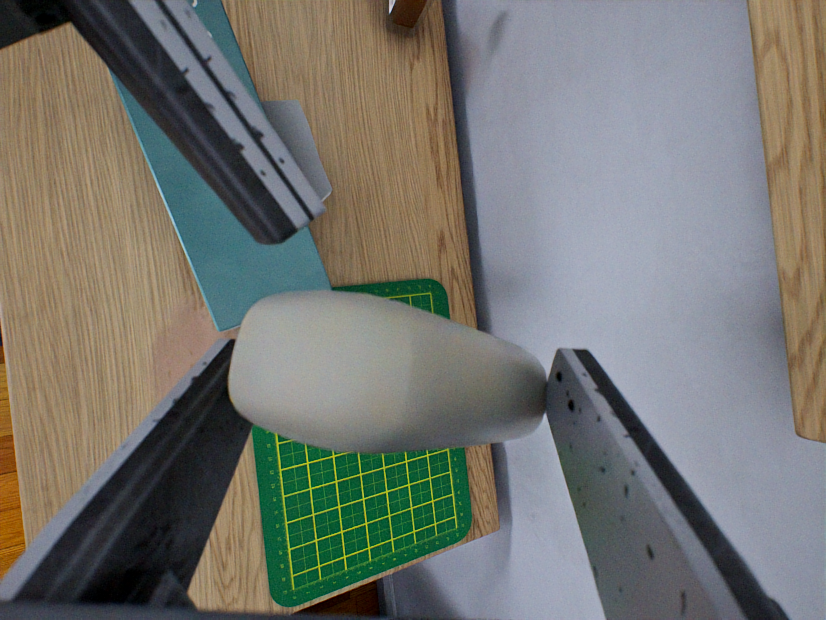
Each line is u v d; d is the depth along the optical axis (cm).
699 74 22.6
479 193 45.2
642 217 26.8
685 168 23.8
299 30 38.2
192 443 7.0
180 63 5.8
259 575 34.7
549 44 33.0
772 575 21.8
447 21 47.8
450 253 43.5
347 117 39.6
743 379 22.1
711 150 22.4
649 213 26.3
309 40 38.5
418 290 41.5
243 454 34.6
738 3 20.5
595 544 7.3
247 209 6.8
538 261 37.0
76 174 30.9
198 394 7.6
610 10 27.4
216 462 7.9
